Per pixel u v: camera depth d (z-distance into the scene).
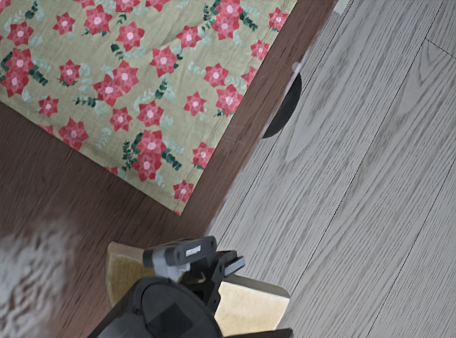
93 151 0.736
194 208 0.736
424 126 1.687
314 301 1.599
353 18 1.716
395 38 1.717
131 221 0.728
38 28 0.752
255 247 1.608
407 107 1.691
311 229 1.625
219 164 0.745
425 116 1.691
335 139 1.663
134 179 0.735
